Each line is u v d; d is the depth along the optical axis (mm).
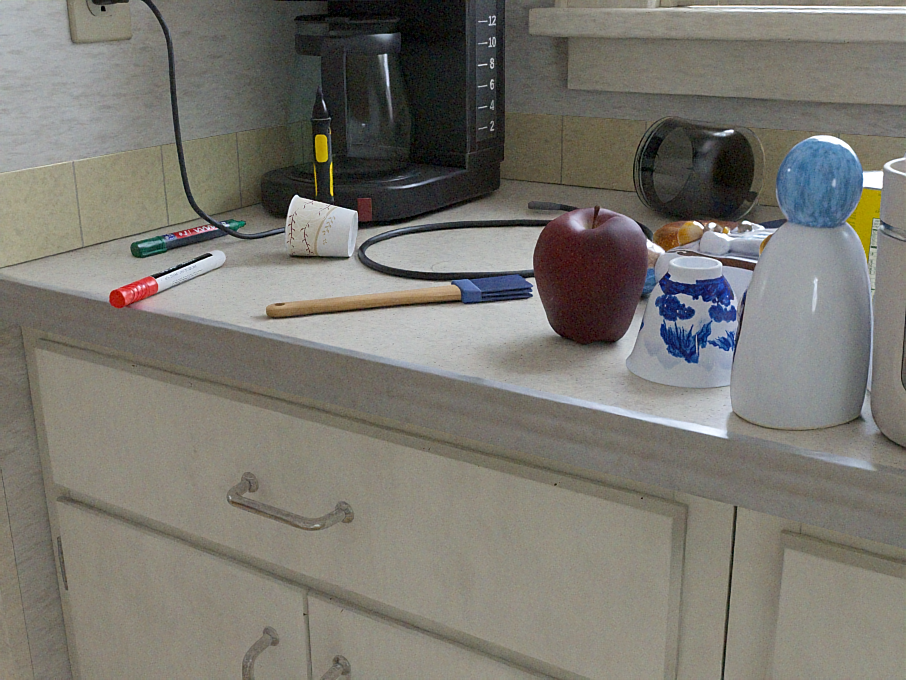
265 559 878
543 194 1269
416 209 1128
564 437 656
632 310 739
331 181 1045
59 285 913
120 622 1020
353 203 1098
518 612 745
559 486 698
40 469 1046
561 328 751
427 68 1189
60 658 1105
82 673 1082
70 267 970
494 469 723
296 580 883
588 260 712
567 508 698
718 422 620
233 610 920
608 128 1268
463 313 826
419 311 832
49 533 1067
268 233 1075
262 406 833
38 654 1081
